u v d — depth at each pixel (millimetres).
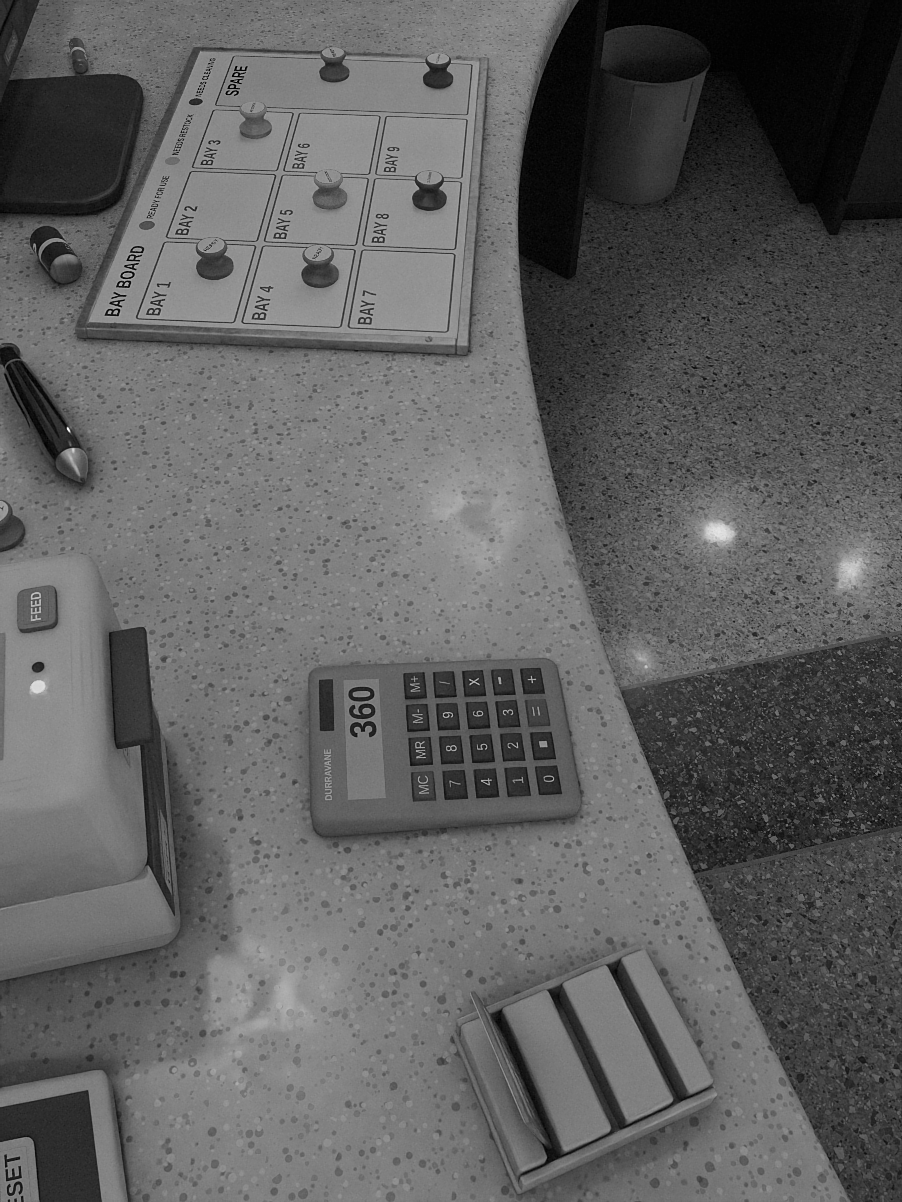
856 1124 1200
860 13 1989
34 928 491
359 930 551
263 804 594
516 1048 495
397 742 598
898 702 1539
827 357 1995
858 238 2225
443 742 597
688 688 1550
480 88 1050
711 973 539
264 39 1129
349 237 899
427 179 913
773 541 1720
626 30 2209
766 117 2455
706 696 1542
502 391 800
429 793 577
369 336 820
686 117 2145
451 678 623
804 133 2251
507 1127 470
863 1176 1168
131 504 728
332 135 997
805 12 2208
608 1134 489
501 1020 510
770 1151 490
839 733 1507
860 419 1894
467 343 817
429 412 785
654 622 1621
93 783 418
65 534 711
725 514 1755
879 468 1822
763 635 1608
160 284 859
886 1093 1220
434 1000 530
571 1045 491
